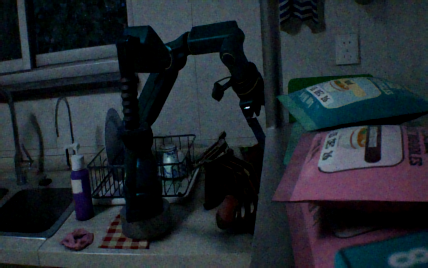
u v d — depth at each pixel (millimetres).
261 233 398
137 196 1362
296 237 348
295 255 326
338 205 313
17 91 1895
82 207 1508
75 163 1489
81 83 1847
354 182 310
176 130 1856
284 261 356
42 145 1958
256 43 1746
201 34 1196
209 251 1285
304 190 321
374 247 118
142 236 1366
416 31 1238
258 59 1756
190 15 1761
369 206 306
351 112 450
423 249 113
